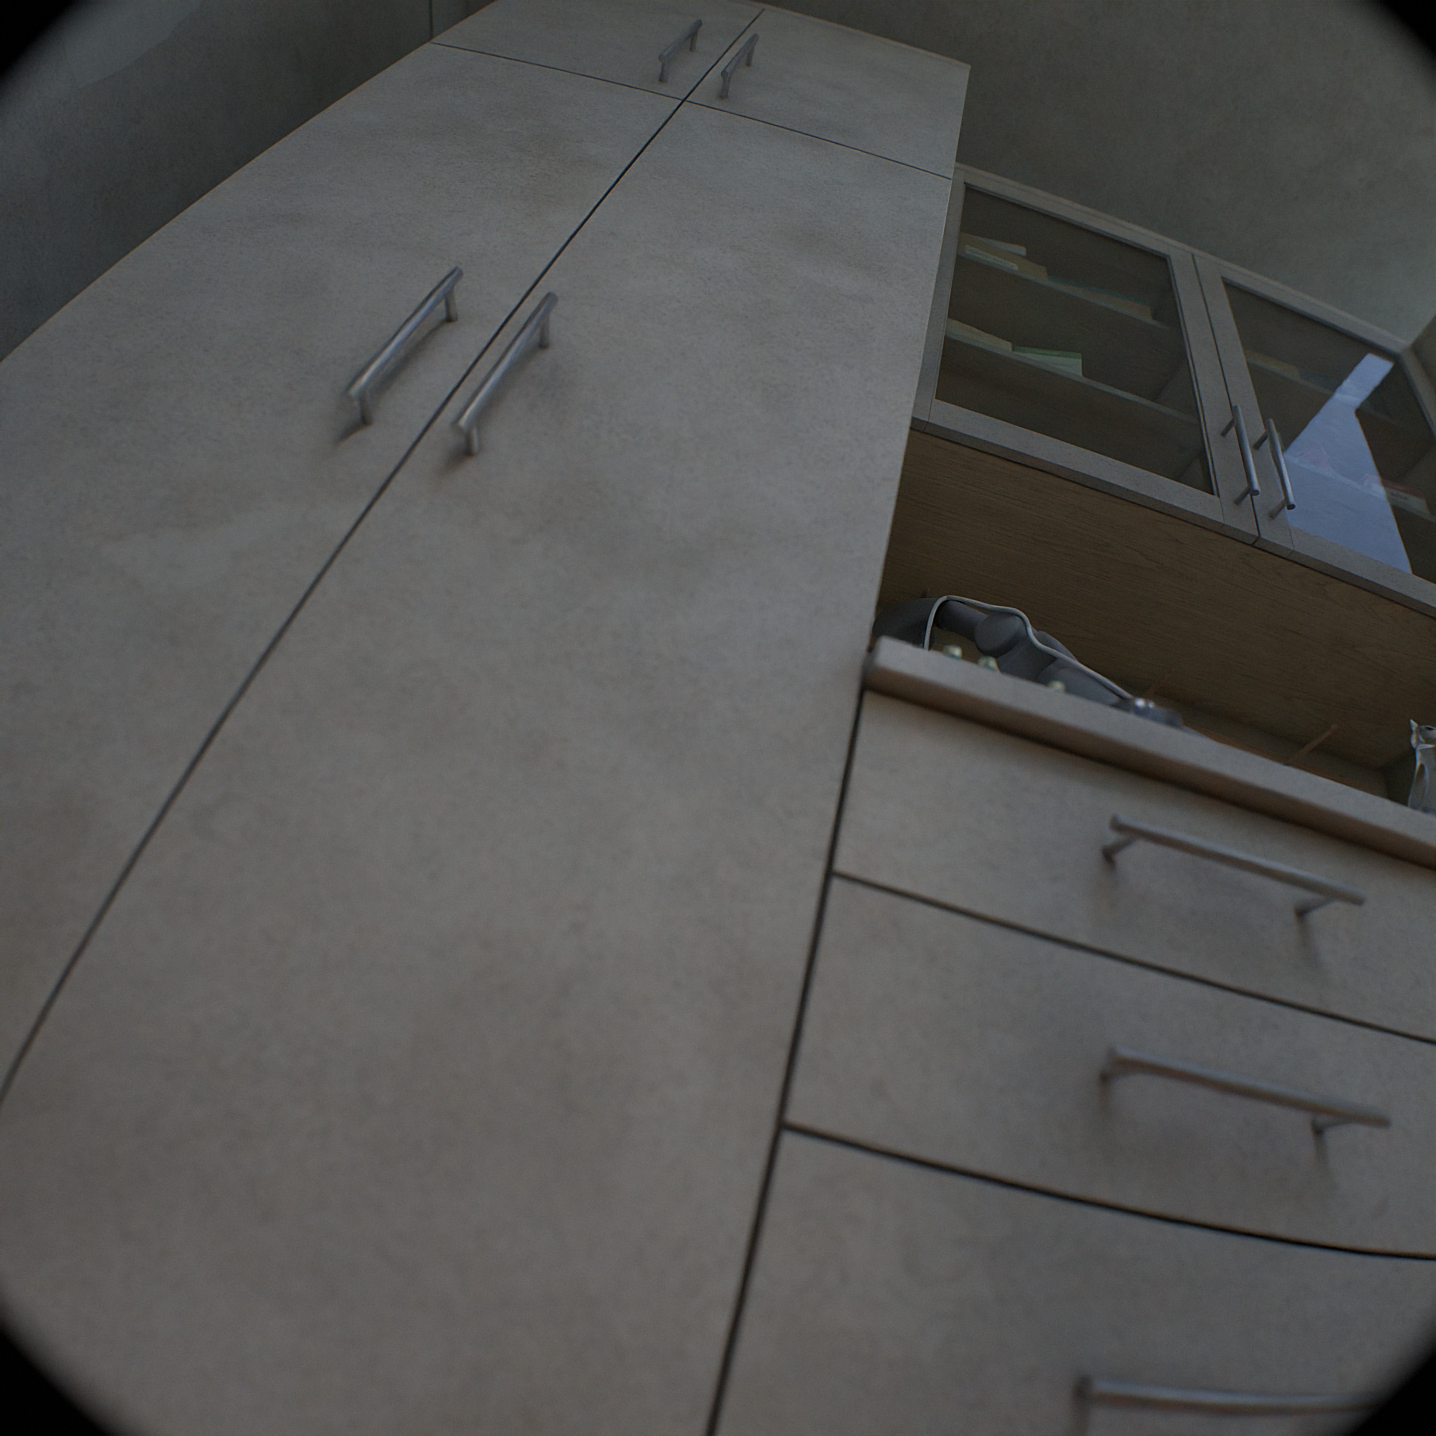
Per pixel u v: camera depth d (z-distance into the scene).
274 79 1.455
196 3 1.176
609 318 0.800
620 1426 0.358
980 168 1.957
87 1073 0.394
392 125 0.952
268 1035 0.423
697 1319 0.389
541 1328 0.375
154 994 0.421
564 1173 0.415
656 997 0.471
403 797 0.508
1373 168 1.677
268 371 0.685
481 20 1.183
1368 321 1.968
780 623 0.632
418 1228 0.389
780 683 0.603
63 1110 0.382
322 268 0.774
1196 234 1.937
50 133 1.023
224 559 0.576
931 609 1.174
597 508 0.663
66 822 0.459
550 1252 0.394
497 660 0.571
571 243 0.861
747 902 0.510
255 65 1.388
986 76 1.783
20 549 0.550
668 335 0.800
